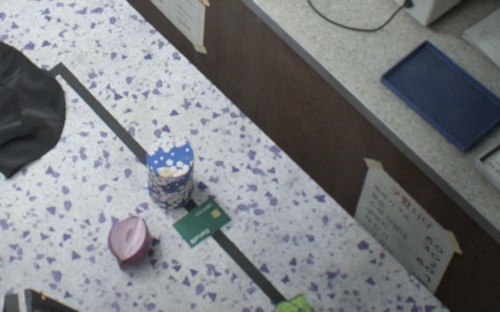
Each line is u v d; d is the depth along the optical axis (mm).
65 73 2131
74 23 2197
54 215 1963
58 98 2095
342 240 1926
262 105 2396
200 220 1951
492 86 2011
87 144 2042
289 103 2285
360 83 2020
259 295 1872
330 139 2221
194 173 2005
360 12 2110
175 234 1938
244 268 1900
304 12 2112
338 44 2069
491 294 2027
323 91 2139
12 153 2029
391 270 1893
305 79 2173
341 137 2179
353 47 2065
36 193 1988
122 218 1957
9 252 1924
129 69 2134
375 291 1873
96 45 2167
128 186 1992
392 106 1991
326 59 2051
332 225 1942
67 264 1910
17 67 2131
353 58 2051
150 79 2120
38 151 2031
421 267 2192
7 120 2068
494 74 2026
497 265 1956
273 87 2306
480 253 1982
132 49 2160
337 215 1953
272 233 1936
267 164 2012
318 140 2267
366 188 2205
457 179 1907
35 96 2088
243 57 2347
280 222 1947
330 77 2043
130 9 2214
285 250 1917
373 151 2103
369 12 2109
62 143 2044
